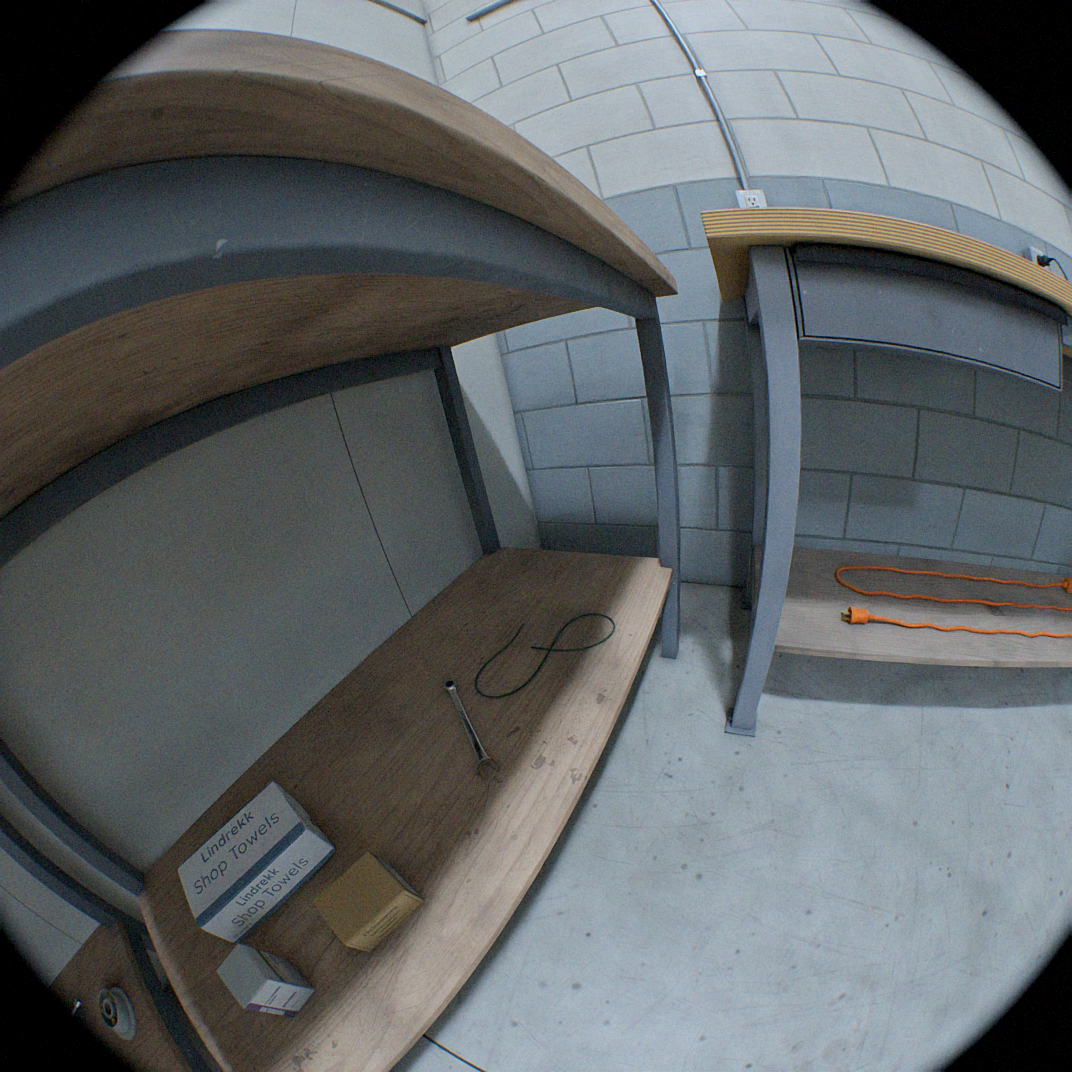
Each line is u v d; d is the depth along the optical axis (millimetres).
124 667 321
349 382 601
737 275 447
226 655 493
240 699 511
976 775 304
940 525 650
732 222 261
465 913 276
